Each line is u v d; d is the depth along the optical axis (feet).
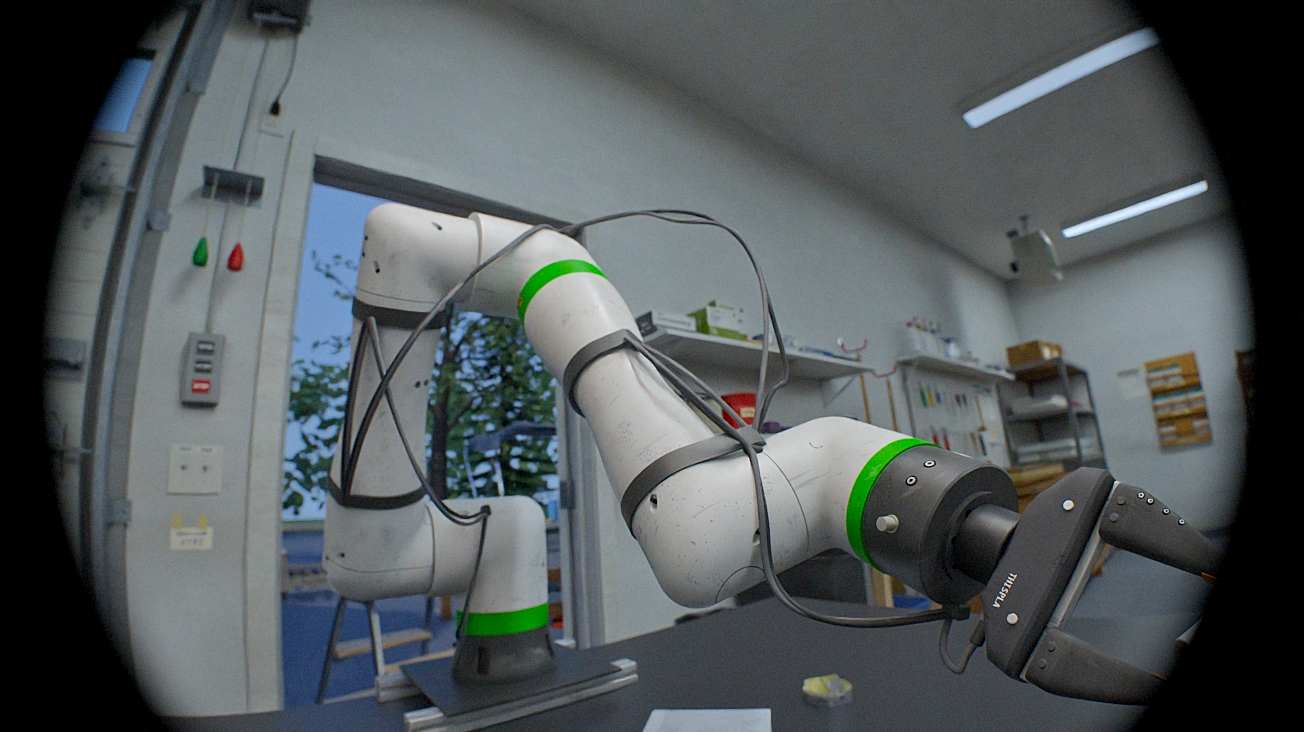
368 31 5.301
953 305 14.360
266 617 3.666
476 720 2.000
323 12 5.008
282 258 4.323
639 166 7.497
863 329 10.581
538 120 6.523
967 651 0.952
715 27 7.334
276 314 4.207
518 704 2.133
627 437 1.448
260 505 3.832
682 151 8.204
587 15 6.985
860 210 11.839
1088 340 16.379
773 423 6.879
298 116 4.671
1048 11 6.861
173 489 3.493
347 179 5.090
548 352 1.853
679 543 1.217
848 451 1.290
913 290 12.719
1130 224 14.076
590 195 6.782
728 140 9.094
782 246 9.379
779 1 6.913
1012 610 0.872
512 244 1.999
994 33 7.406
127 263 3.228
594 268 2.086
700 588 1.201
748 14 7.124
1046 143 10.259
